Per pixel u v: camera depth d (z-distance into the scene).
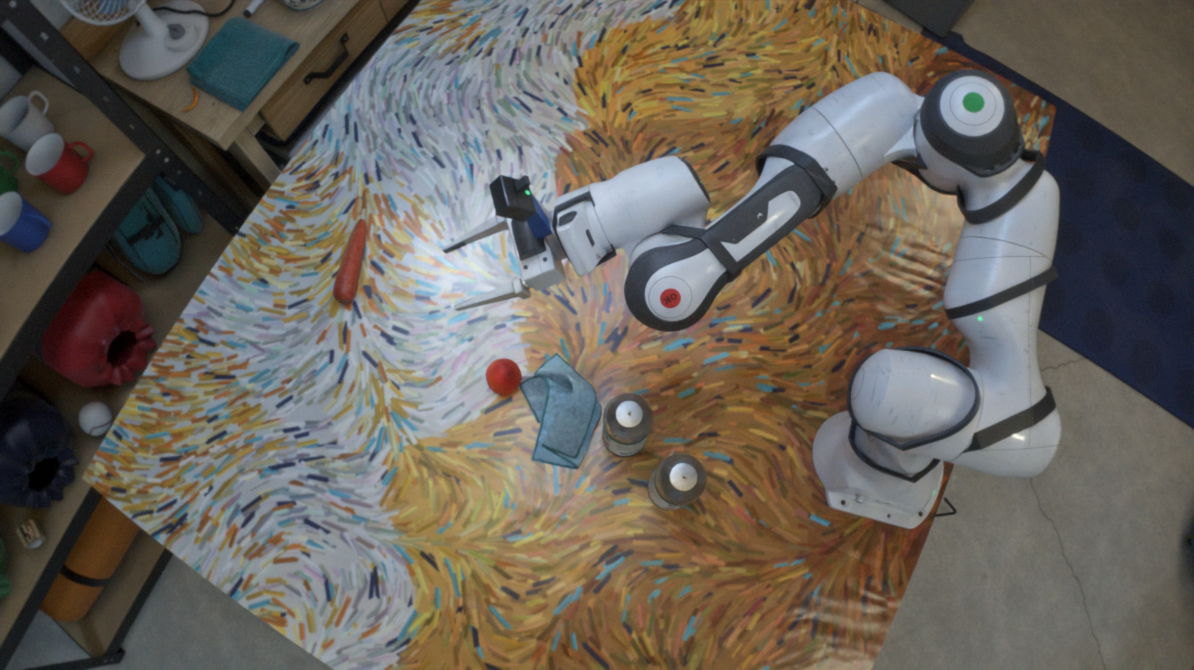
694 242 0.731
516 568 0.979
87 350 1.144
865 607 0.967
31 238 0.918
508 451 1.031
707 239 0.724
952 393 0.670
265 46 1.154
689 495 0.847
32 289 0.924
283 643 1.595
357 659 0.931
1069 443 1.788
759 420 1.052
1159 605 1.640
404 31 1.273
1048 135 1.237
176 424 1.030
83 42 1.145
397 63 1.248
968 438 0.670
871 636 0.954
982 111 0.626
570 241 0.756
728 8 1.304
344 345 1.077
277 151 1.464
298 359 1.068
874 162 0.750
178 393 1.045
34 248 0.937
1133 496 1.740
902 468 0.802
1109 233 1.974
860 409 0.711
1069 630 1.626
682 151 1.196
